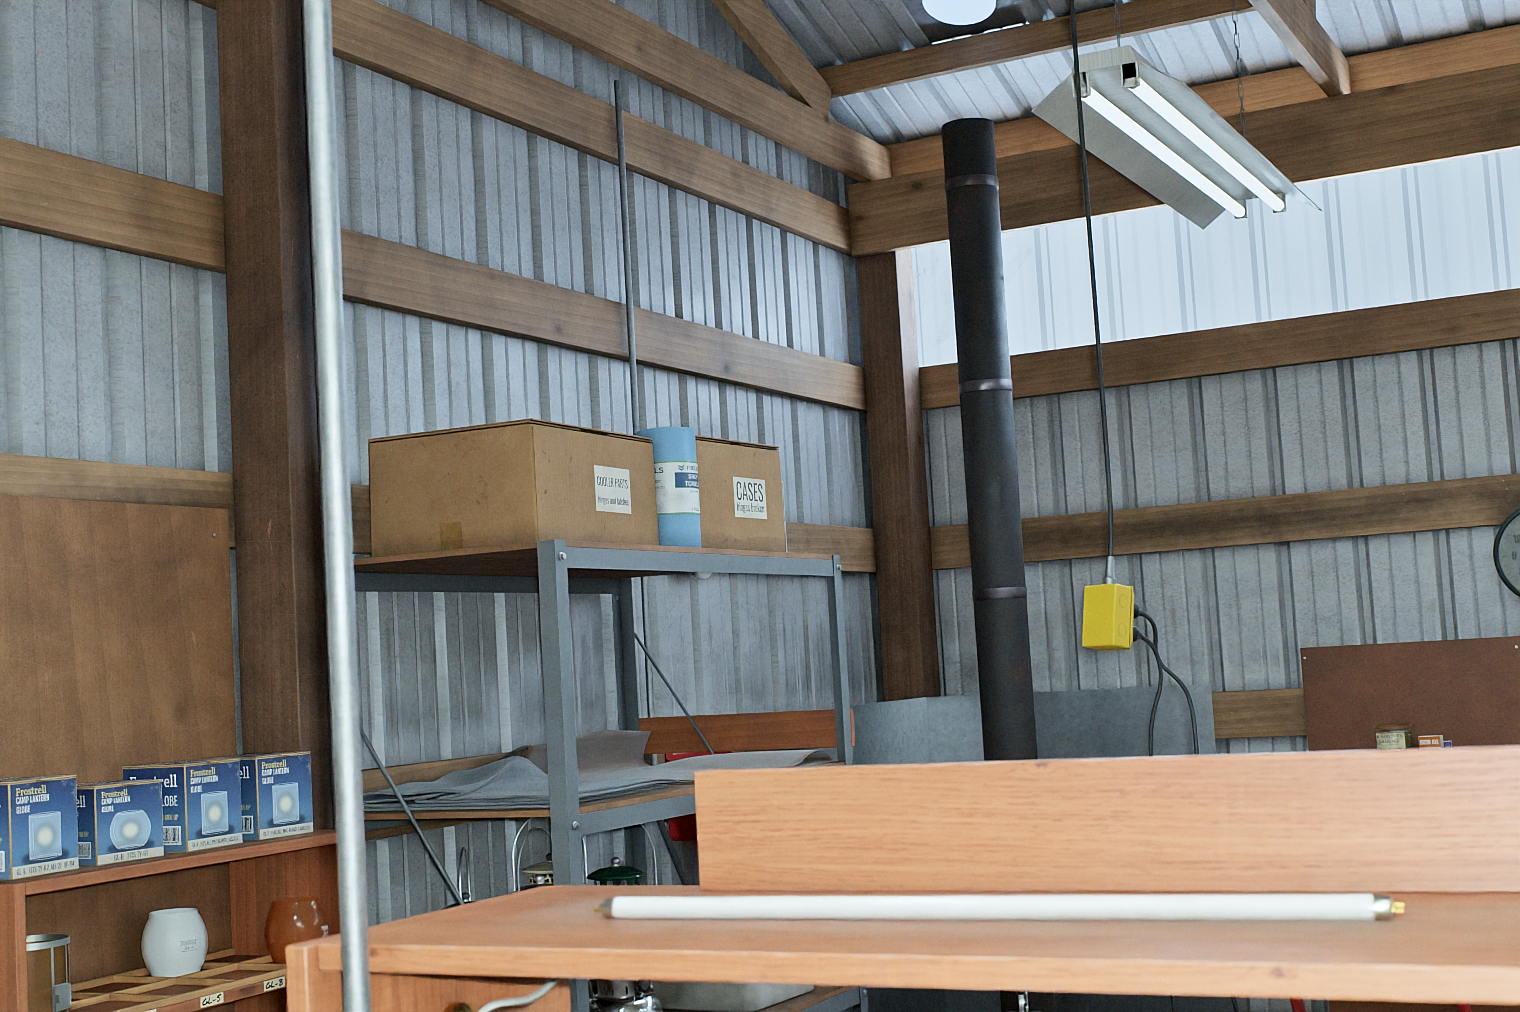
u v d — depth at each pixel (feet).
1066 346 20.019
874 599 20.465
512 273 14.867
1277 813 4.322
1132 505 19.677
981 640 17.889
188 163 11.799
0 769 9.934
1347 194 18.762
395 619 13.212
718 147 18.170
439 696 13.650
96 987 10.300
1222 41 18.779
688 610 16.857
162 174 11.592
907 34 19.084
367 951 4.216
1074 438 19.932
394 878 12.942
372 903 12.716
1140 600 19.592
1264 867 4.330
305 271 11.796
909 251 20.686
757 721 14.979
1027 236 20.275
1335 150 18.138
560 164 15.634
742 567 13.282
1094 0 18.320
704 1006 13.448
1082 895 4.465
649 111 17.039
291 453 11.531
